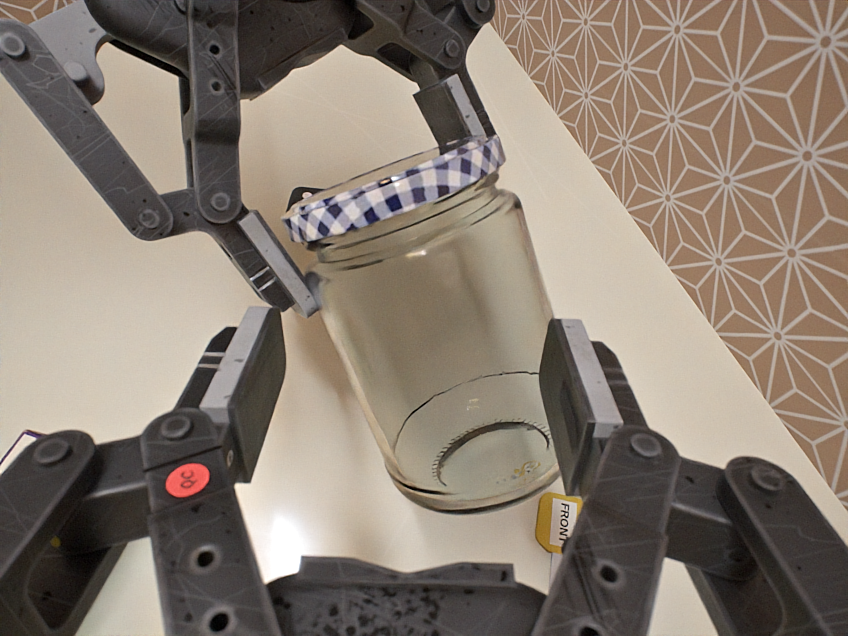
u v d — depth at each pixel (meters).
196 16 0.140
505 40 0.488
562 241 0.370
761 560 0.083
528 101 0.448
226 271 0.343
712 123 0.300
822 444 0.286
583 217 0.383
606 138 0.389
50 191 0.371
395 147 0.411
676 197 0.339
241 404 0.107
